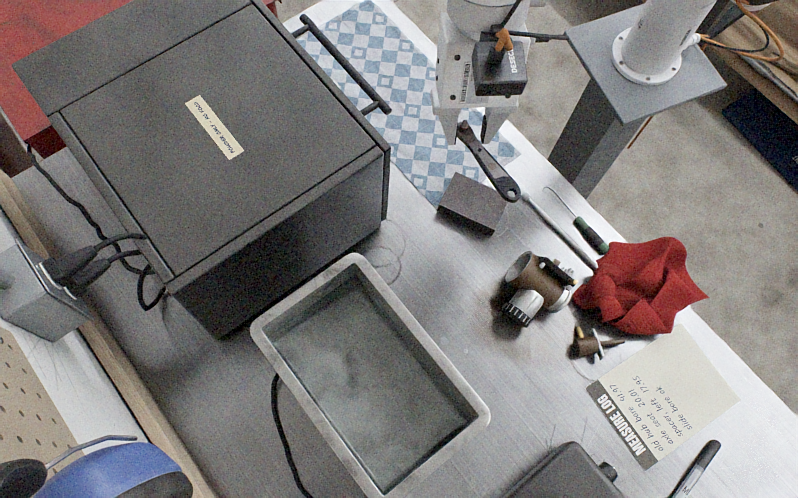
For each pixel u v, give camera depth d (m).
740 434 0.937
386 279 1.006
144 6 0.875
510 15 0.557
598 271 0.969
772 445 0.933
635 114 1.121
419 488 0.895
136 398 0.849
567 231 1.048
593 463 0.858
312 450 0.909
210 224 0.761
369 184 0.853
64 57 0.840
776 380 1.880
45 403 0.518
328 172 0.792
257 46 0.858
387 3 1.207
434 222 1.045
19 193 1.024
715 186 2.112
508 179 0.716
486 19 0.564
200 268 0.741
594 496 0.841
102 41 0.852
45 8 1.180
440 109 0.670
